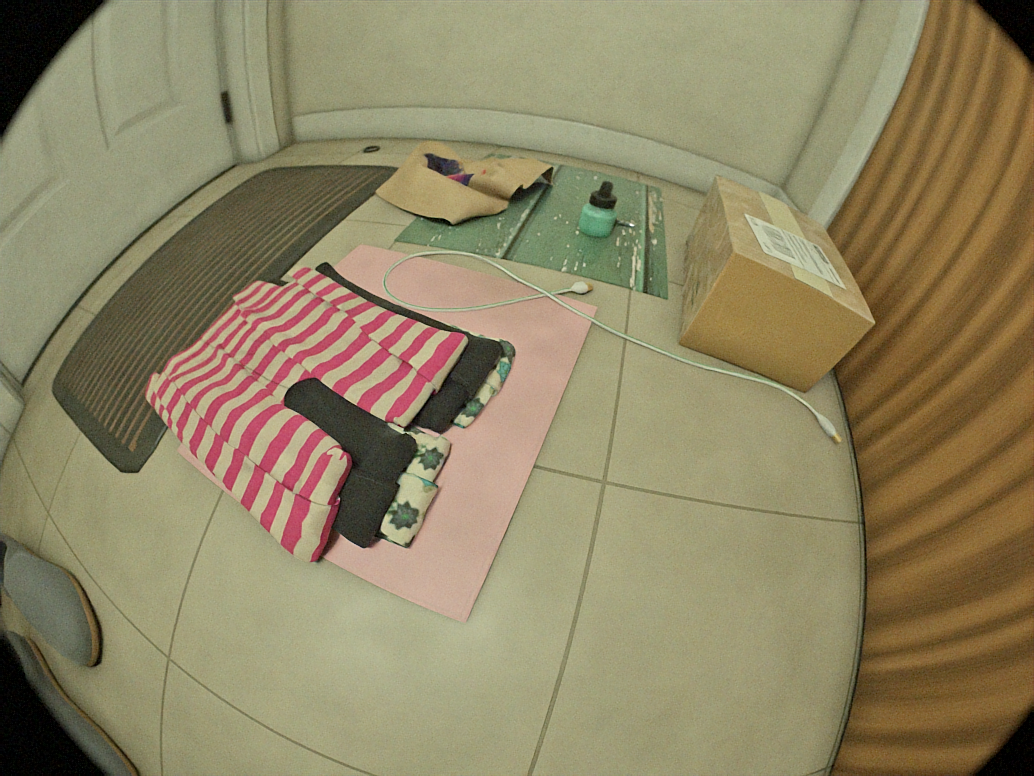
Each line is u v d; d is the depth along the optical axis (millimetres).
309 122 682
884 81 230
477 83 602
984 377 168
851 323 295
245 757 102
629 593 250
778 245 321
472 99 638
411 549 247
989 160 112
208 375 276
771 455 337
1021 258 109
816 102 444
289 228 459
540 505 285
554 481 298
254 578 208
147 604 155
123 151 287
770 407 374
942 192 203
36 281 192
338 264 414
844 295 295
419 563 242
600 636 228
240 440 242
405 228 474
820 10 252
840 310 290
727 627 235
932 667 109
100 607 124
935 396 233
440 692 188
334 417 281
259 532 231
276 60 485
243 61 398
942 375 226
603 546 271
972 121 110
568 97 607
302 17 404
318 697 164
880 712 127
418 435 287
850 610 238
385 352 321
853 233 395
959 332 205
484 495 280
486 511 273
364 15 434
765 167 621
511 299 407
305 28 437
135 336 308
